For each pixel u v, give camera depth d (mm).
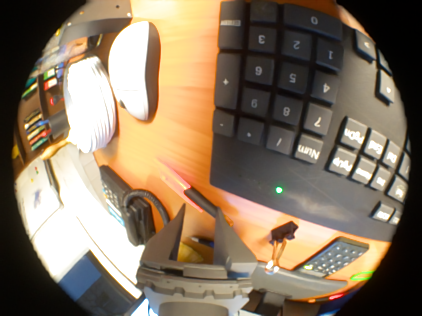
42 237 326
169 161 196
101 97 165
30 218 343
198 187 192
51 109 953
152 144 197
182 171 192
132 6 100
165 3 89
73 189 622
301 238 150
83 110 152
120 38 98
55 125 320
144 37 99
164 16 98
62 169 724
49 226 399
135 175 278
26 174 567
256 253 212
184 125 153
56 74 219
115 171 339
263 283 243
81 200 581
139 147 219
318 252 143
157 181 240
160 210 266
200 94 127
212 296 73
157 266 85
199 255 330
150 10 98
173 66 124
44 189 542
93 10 64
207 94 124
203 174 175
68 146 472
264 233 177
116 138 249
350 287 143
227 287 78
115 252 431
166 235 112
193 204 193
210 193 187
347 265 119
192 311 67
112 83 126
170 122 161
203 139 150
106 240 460
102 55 163
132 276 374
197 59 111
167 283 75
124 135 227
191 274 82
